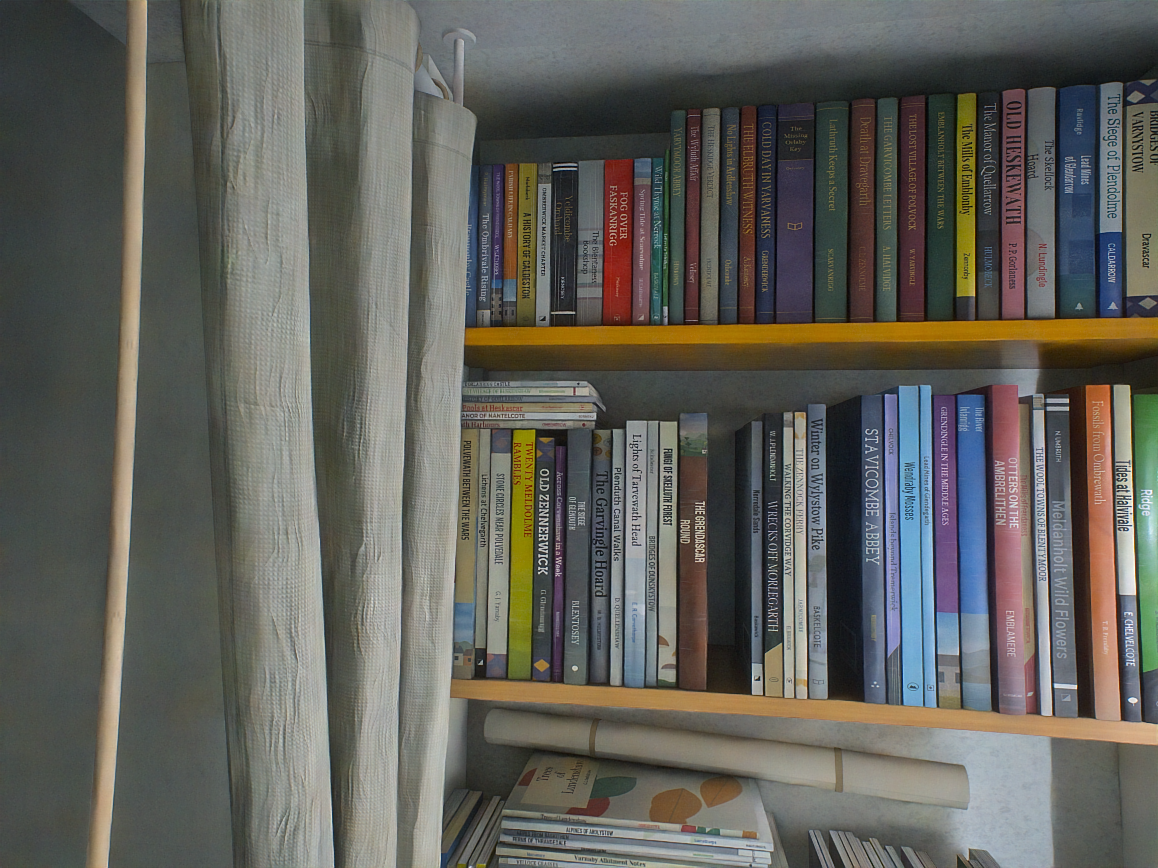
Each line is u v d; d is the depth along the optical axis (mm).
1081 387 783
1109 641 762
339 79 523
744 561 890
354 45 518
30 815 901
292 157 399
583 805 854
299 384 418
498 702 1073
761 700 804
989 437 786
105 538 908
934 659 782
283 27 387
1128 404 771
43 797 900
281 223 397
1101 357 901
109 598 333
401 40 532
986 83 949
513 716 1017
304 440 426
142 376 913
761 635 809
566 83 951
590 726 985
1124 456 769
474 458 859
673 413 1062
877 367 1002
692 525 827
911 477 793
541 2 791
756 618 811
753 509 817
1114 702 759
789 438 812
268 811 453
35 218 941
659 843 809
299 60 399
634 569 830
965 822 987
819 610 800
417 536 650
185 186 918
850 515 845
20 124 950
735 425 1050
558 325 866
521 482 857
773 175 845
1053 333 786
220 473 417
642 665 824
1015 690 765
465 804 966
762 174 845
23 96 951
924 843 992
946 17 815
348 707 542
